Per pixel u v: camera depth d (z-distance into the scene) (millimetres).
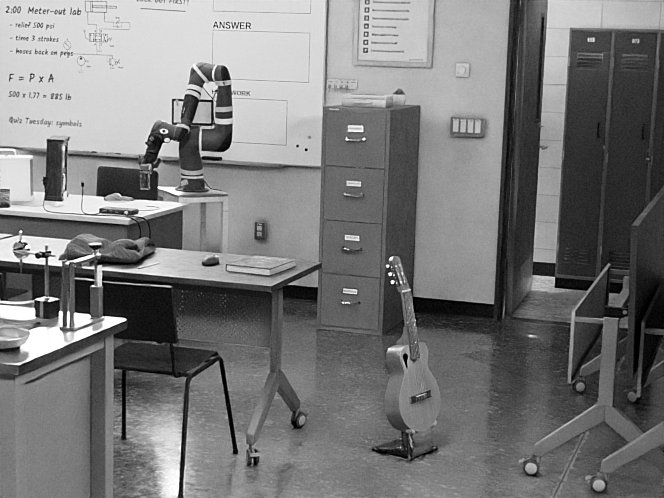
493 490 4994
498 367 6871
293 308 8193
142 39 8499
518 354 7170
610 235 8941
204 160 8418
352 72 8082
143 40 8498
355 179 7432
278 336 5372
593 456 5442
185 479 5012
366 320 7540
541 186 9513
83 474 3890
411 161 7826
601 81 8806
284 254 8415
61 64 8720
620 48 8733
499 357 7088
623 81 8759
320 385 6411
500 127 7831
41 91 8800
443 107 7927
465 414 5992
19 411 3416
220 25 8306
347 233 7498
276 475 5087
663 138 7586
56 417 3709
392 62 7975
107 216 6840
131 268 5320
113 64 8594
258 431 5232
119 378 6430
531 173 8563
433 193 8029
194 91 7581
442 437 5636
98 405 3883
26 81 8826
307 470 5156
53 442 3705
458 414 5988
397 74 7990
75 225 6889
